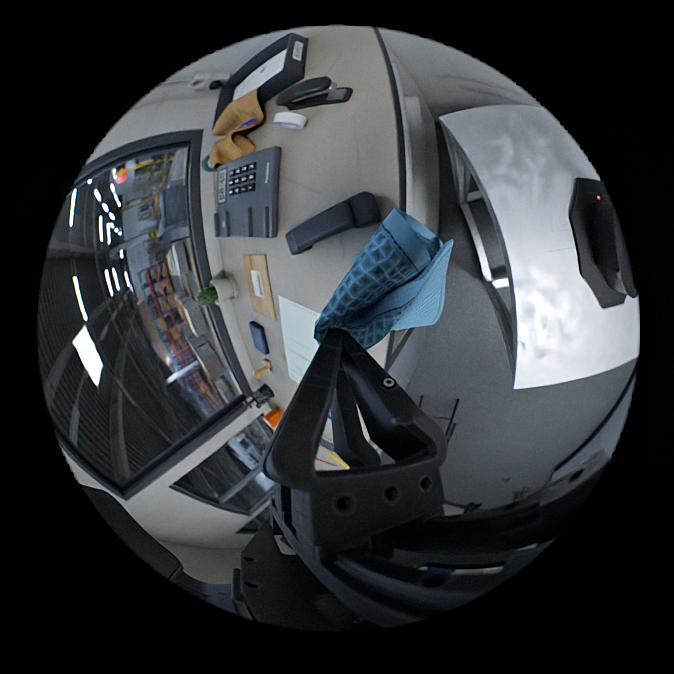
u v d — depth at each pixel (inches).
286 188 11.05
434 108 12.90
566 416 20.89
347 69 3.11
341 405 3.28
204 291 19.11
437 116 15.22
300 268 13.93
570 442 17.64
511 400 35.68
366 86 3.97
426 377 52.10
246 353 31.14
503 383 36.35
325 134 7.35
